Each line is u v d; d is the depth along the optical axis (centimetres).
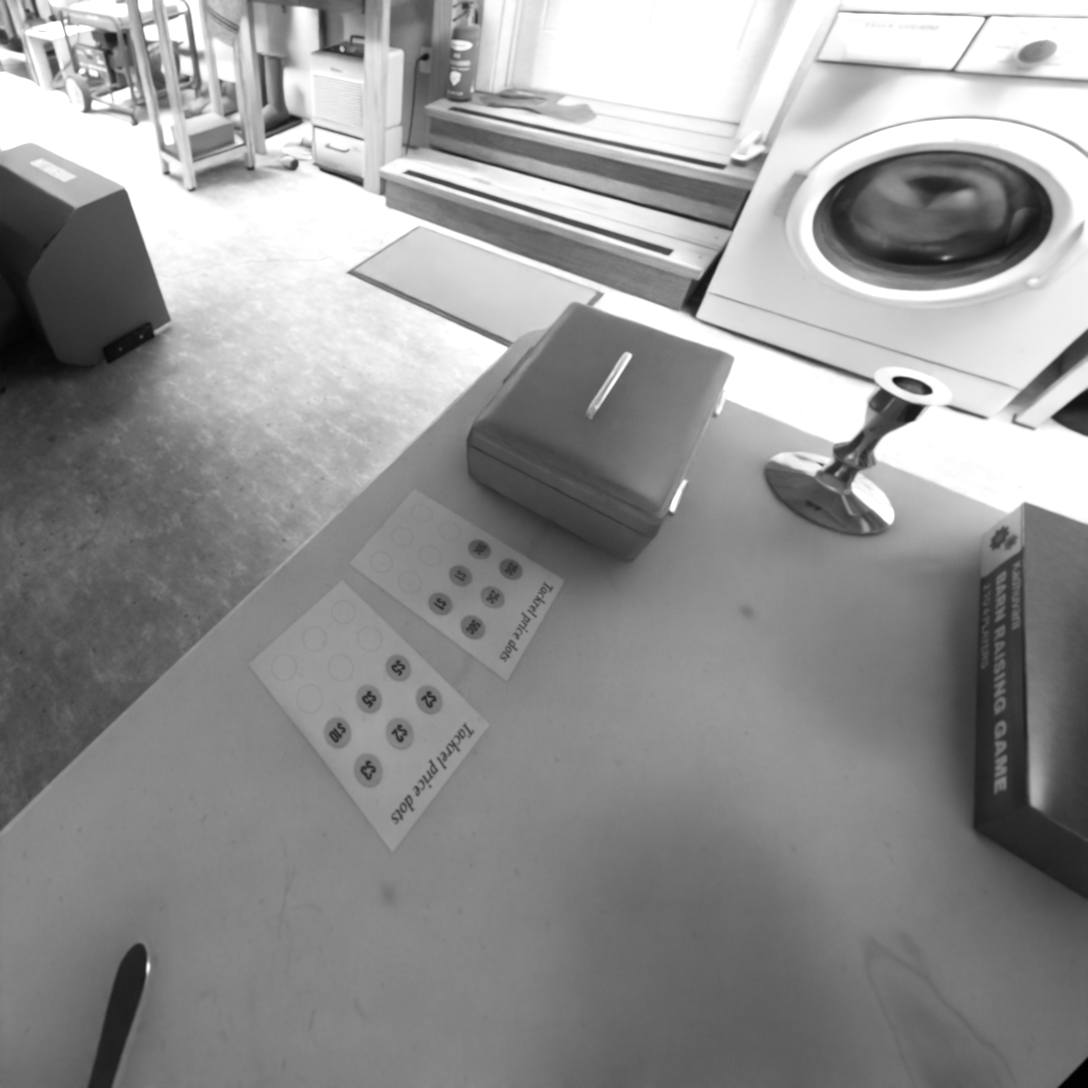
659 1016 33.2
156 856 39.3
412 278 215.0
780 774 40.6
